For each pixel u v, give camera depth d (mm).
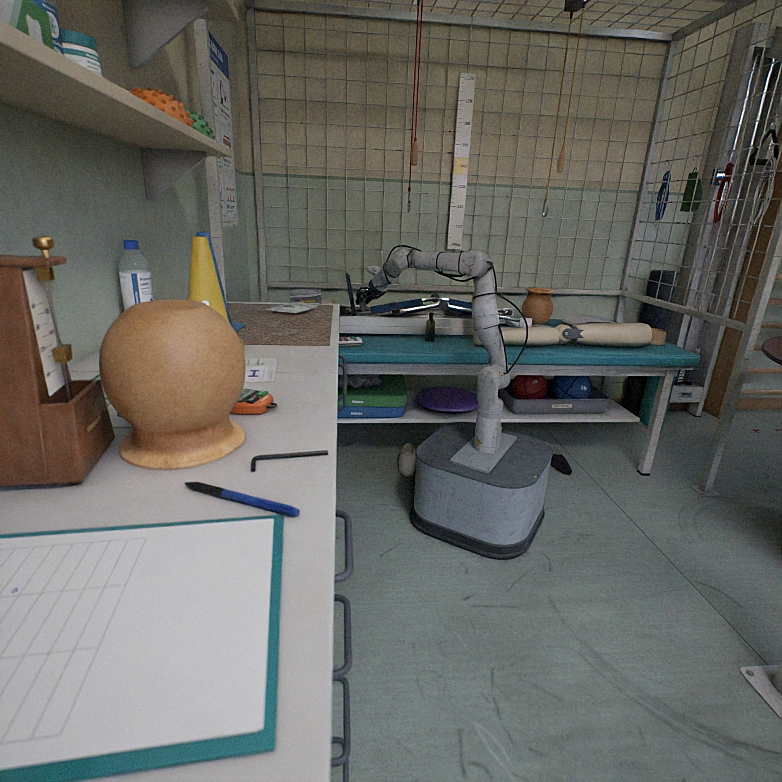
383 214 2629
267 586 391
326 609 376
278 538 451
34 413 500
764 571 1742
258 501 497
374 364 2024
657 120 2589
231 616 361
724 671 1343
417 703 1222
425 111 2479
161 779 261
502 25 2377
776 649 1421
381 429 2764
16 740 273
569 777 1072
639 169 2702
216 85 1951
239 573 404
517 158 2624
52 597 372
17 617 353
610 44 2481
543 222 2723
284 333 1205
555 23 2395
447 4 2358
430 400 2406
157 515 482
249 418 713
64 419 508
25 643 333
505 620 1485
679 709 1233
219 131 2002
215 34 1962
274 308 1455
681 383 3122
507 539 1724
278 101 2431
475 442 1874
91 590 380
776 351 1643
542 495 1886
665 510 2090
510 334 2113
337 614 1482
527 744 1136
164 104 1002
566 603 1560
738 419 3115
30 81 579
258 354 1028
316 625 361
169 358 523
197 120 1192
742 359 2024
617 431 2863
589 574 1693
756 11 2491
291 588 396
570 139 2616
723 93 2590
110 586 385
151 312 537
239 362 591
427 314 2517
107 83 639
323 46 2370
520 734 1158
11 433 500
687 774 1088
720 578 1699
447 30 2395
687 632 1467
